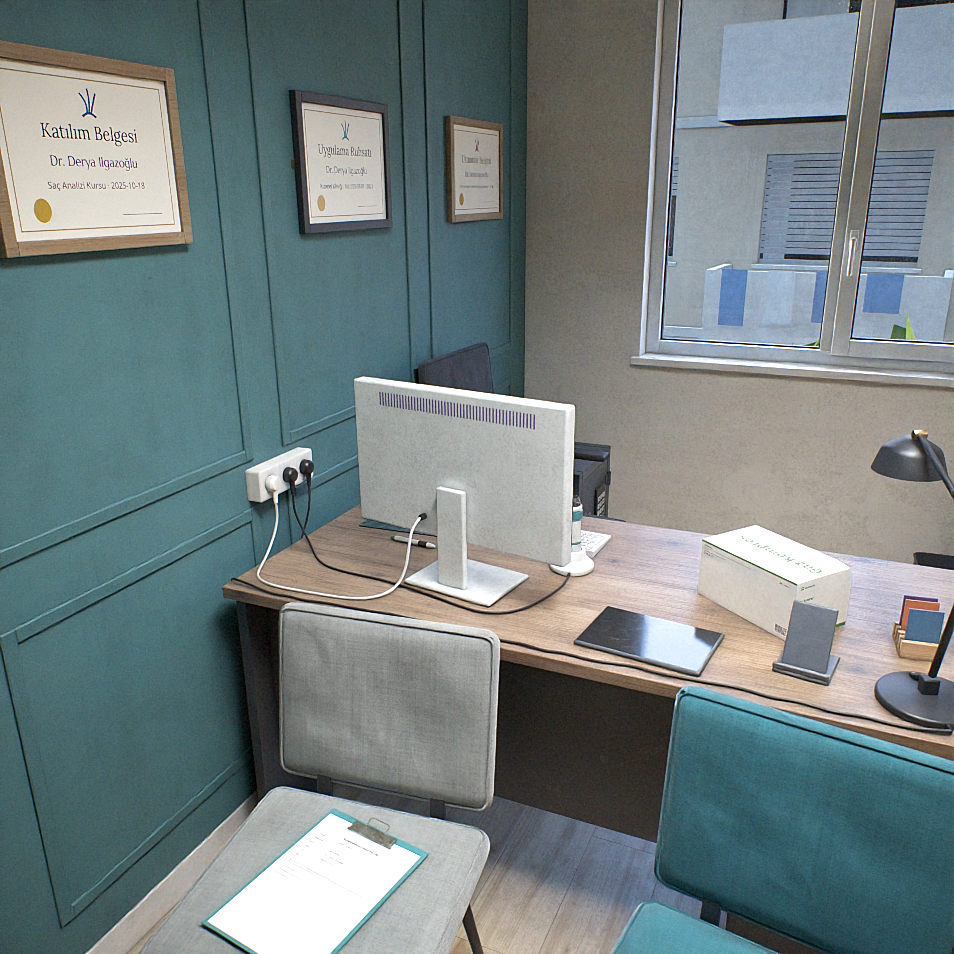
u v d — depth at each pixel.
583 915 1.977
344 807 1.646
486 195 3.084
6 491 1.480
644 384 3.491
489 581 1.929
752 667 1.592
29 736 1.579
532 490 1.730
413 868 1.481
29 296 1.473
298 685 1.666
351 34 2.231
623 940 1.358
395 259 2.581
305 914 1.388
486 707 1.566
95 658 1.709
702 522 3.565
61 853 1.692
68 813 1.696
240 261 1.952
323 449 2.356
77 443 1.603
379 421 1.908
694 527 3.587
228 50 1.833
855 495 3.278
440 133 2.738
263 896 1.425
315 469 2.333
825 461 3.287
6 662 1.516
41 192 1.455
